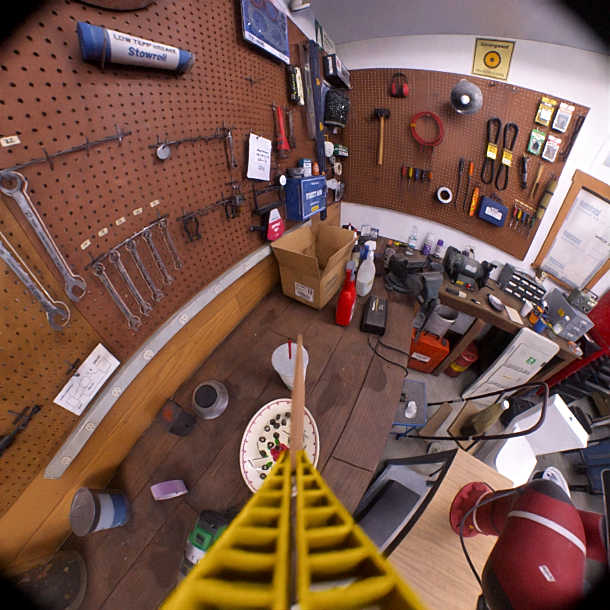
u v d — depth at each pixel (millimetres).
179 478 320
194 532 119
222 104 289
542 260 601
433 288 683
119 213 239
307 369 623
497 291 923
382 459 996
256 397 552
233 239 610
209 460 386
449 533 163
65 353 173
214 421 483
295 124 588
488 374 936
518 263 800
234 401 539
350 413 508
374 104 692
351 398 535
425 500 303
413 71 365
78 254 177
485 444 786
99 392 261
